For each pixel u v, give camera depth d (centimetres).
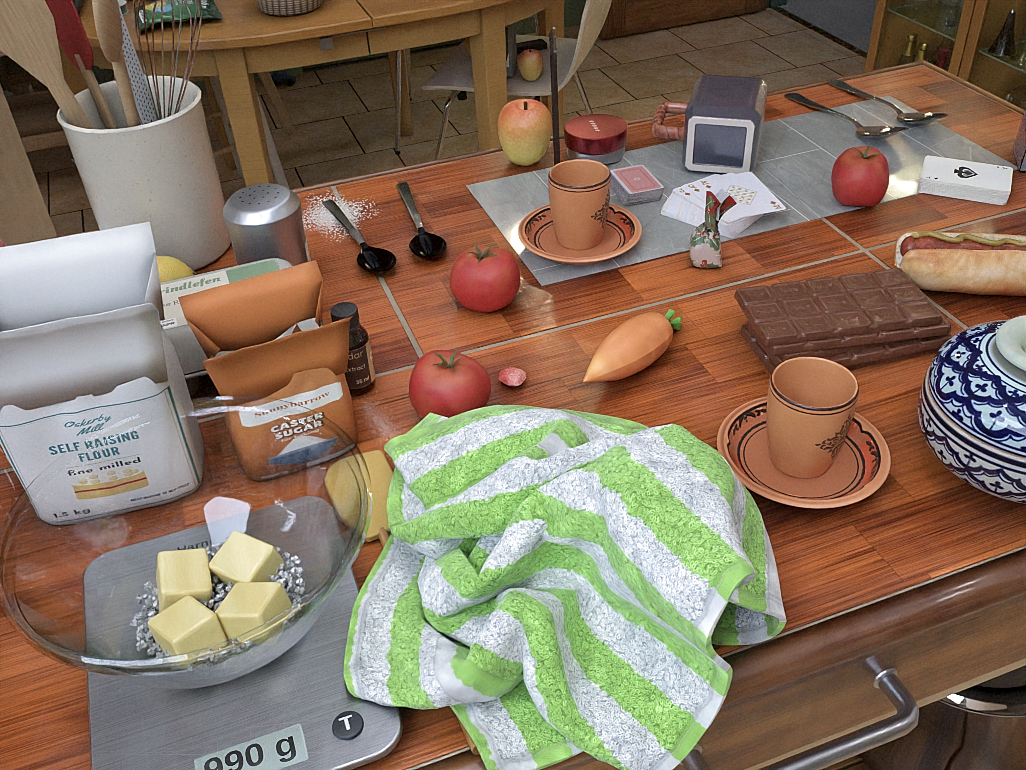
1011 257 87.3
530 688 56.6
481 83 235.1
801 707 70.4
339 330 70.2
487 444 66.6
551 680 56.1
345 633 61.8
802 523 69.7
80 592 67.7
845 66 367.4
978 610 65.2
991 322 71.8
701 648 52.3
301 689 58.7
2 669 63.0
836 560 67.0
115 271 70.3
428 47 398.8
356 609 62.6
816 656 61.7
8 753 58.3
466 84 252.0
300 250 92.8
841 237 99.6
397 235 103.8
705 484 55.1
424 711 59.3
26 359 63.5
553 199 95.5
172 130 91.1
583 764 59.2
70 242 69.3
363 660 59.1
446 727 58.4
